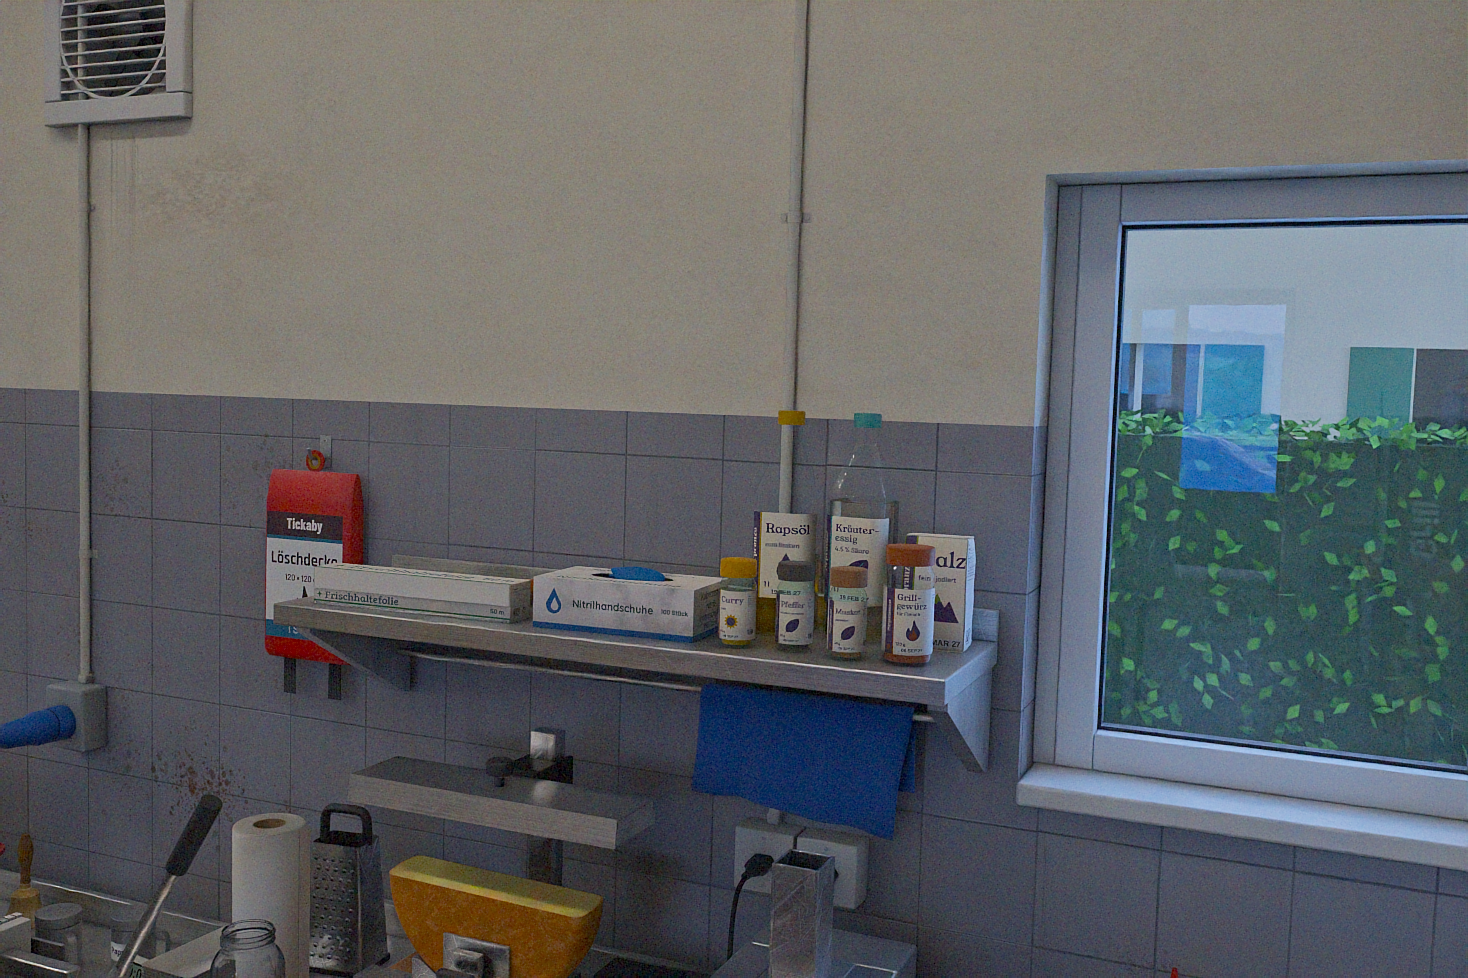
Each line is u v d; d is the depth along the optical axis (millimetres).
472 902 1714
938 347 1739
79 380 2326
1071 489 1765
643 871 1954
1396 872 1558
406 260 2061
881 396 1773
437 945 1746
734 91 1833
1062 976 1719
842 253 1784
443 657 1994
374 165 2076
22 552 2427
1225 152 1590
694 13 1850
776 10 1802
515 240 1983
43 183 2357
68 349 2354
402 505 2089
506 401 2004
